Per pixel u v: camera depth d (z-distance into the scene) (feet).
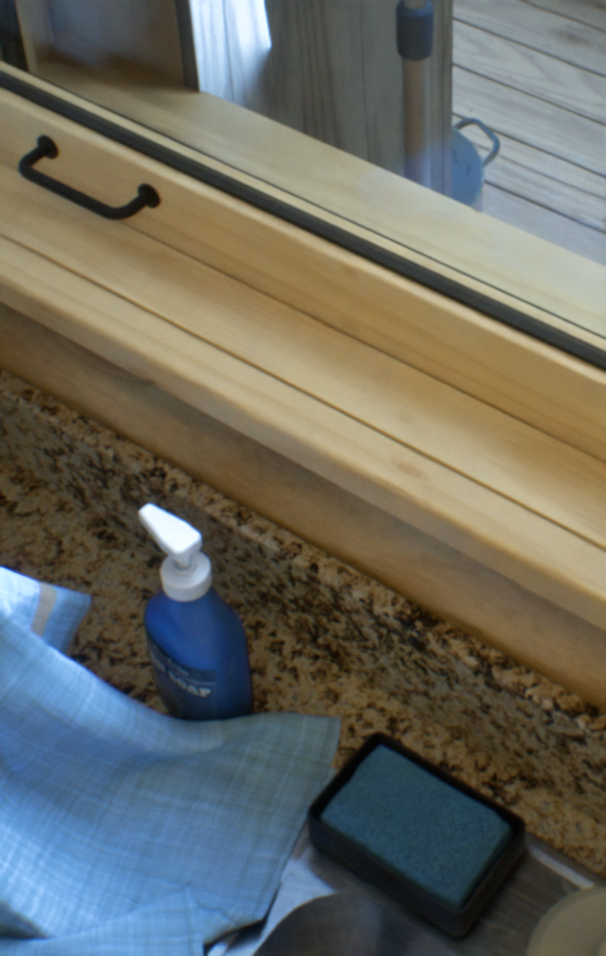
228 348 3.684
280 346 3.691
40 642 3.516
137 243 3.950
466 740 3.901
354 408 3.550
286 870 3.638
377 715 3.949
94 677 3.654
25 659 3.505
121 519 4.300
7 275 3.859
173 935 3.476
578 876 3.633
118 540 4.338
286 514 3.971
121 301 3.797
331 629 3.971
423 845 3.572
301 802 3.761
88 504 4.364
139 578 4.246
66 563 4.279
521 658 3.709
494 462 3.439
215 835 3.702
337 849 3.612
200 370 3.631
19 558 4.289
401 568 3.814
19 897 3.429
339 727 3.896
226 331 3.725
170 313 3.767
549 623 3.620
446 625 3.750
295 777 3.813
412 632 3.755
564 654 3.624
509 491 3.380
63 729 3.591
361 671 4.002
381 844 3.575
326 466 3.483
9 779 3.645
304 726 3.883
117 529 4.347
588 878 3.629
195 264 3.895
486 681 3.687
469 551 3.347
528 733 3.707
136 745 3.670
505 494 3.376
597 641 3.563
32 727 3.565
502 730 3.767
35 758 3.617
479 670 3.678
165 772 3.796
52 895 3.497
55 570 4.262
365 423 3.526
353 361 3.658
